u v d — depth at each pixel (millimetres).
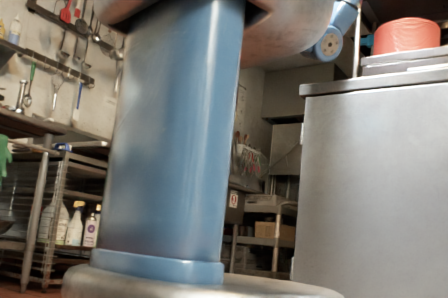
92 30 3490
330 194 1424
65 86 3591
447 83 1303
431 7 2038
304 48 973
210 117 739
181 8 789
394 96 1377
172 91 761
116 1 867
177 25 787
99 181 3461
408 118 1342
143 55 847
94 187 3477
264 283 875
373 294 1296
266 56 998
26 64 3317
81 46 3725
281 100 6038
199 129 729
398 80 1377
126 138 834
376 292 1293
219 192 741
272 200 4224
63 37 3548
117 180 829
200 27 761
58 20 3504
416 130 1323
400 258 1277
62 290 785
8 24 3207
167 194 721
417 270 1247
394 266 1281
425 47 1850
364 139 1400
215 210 732
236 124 5652
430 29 1872
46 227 2766
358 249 1344
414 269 1252
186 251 696
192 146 724
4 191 3047
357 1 1461
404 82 1366
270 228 4224
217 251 731
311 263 1412
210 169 731
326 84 1503
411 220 1281
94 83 3830
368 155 1384
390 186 1331
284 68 6133
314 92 1521
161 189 731
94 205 3812
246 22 870
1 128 2645
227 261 4380
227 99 765
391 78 1390
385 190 1336
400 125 1350
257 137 6084
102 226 843
